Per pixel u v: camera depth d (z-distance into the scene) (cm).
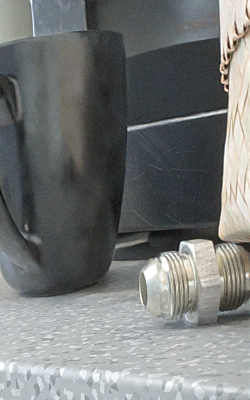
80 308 33.1
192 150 40.8
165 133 41.9
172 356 23.1
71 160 35.3
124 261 46.0
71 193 35.6
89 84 35.2
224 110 39.3
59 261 36.4
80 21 45.4
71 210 35.8
